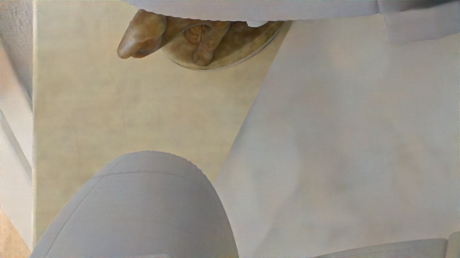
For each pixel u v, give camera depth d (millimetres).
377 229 259
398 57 273
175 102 273
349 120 268
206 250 121
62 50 275
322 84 270
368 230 258
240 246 256
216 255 123
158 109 272
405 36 133
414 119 269
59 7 278
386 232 259
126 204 125
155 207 125
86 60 275
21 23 472
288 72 271
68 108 272
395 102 270
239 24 275
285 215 258
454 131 269
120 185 129
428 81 272
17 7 457
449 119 270
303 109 268
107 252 117
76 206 127
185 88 274
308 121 267
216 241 125
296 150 264
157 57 275
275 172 261
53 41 276
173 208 125
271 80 270
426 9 131
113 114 272
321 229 257
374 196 262
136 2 142
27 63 514
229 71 275
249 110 267
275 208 258
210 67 273
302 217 258
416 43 274
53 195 267
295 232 257
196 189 130
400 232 259
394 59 272
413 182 265
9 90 526
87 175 268
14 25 474
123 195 127
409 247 159
